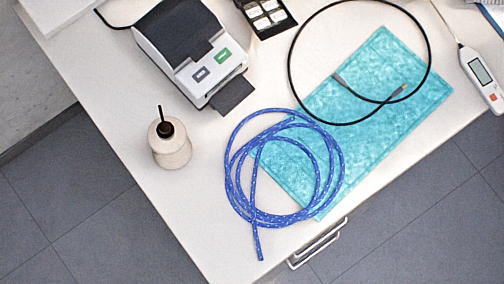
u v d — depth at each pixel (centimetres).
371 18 187.5
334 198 178.6
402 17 187.5
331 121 182.2
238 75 181.2
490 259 250.3
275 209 178.7
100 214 253.7
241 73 182.9
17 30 200.0
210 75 175.7
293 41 185.9
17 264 250.8
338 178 179.5
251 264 176.3
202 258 176.6
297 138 181.5
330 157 179.7
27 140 252.6
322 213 178.0
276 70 185.1
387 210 253.5
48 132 257.4
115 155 257.5
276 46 186.2
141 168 180.7
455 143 257.7
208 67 176.1
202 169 180.6
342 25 187.2
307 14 187.8
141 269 250.3
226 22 187.5
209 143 181.8
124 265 250.5
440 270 249.7
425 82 183.8
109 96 184.1
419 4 188.1
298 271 249.9
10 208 254.3
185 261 250.7
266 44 186.4
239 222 178.2
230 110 179.6
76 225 253.1
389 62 184.9
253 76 184.8
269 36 178.2
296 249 177.0
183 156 176.4
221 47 177.0
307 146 181.1
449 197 254.3
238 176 179.4
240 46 186.3
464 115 182.8
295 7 188.1
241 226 178.0
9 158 255.2
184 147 174.8
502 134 258.2
